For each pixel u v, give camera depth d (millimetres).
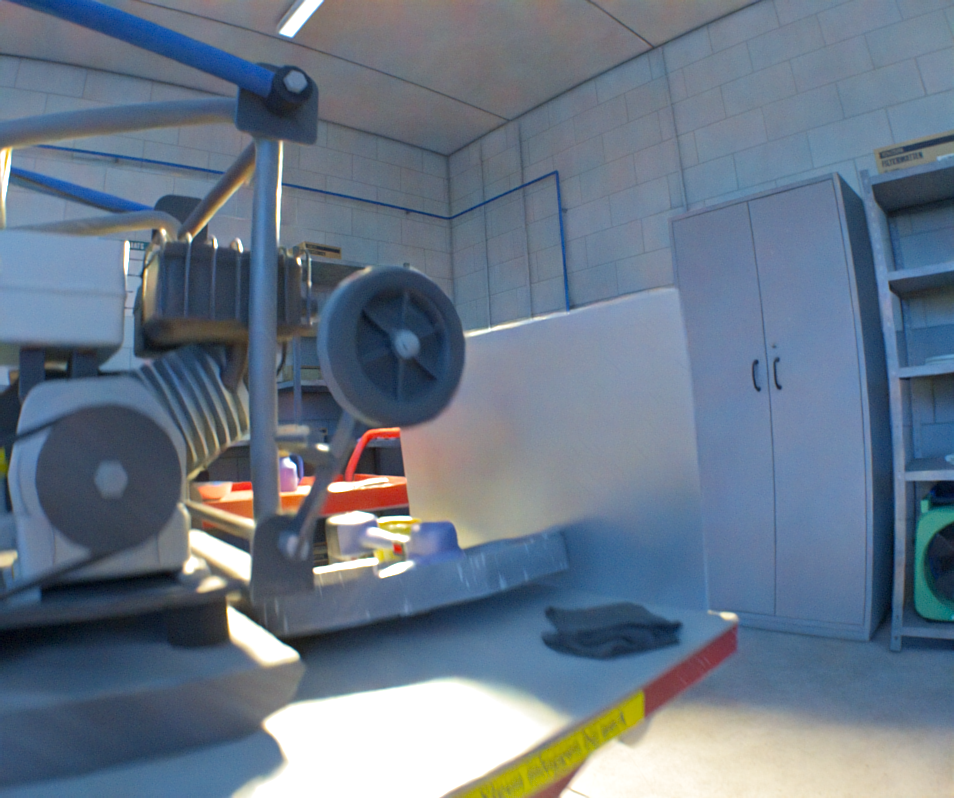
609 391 830
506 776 416
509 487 994
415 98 3565
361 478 1855
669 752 1396
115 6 2253
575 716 483
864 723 1339
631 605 765
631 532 818
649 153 3129
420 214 4242
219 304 524
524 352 945
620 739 561
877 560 1963
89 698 363
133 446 431
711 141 2842
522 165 3865
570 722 473
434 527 861
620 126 3269
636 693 538
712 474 2423
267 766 400
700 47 2852
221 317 525
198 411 565
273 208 545
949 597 1708
